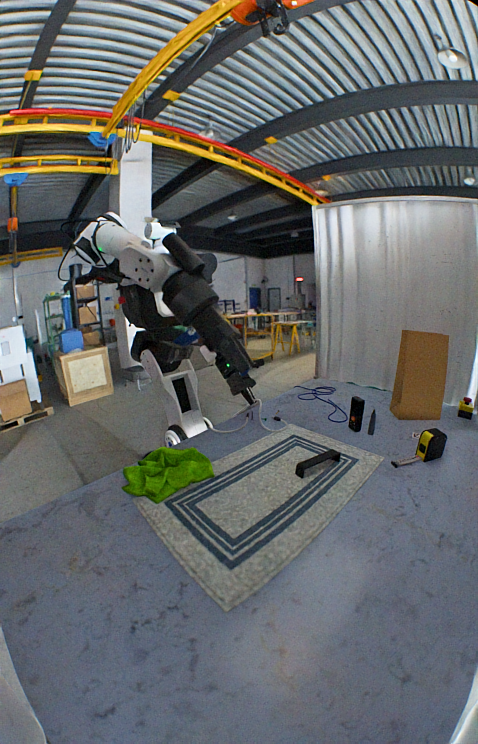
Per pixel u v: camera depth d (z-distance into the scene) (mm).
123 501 564
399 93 1588
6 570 324
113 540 450
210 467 671
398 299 1044
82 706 144
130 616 300
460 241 725
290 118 3083
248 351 5327
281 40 1113
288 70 1793
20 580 314
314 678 205
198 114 3075
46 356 7542
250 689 200
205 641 271
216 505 549
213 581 370
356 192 6418
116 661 225
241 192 7089
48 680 163
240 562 406
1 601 258
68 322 3607
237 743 126
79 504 543
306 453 727
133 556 417
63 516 498
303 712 160
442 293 875
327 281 1265
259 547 435
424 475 569
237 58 1581
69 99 1706
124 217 3381
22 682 140
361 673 196
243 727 148
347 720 136
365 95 1975
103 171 2785
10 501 1437
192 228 10685
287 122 3167
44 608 277
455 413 895
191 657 246
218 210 7913
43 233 6576
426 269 896
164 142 2376
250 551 428
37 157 1987
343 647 240
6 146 2110
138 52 1164
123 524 494
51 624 254
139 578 372
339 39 883
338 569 372
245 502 555
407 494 517
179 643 266
